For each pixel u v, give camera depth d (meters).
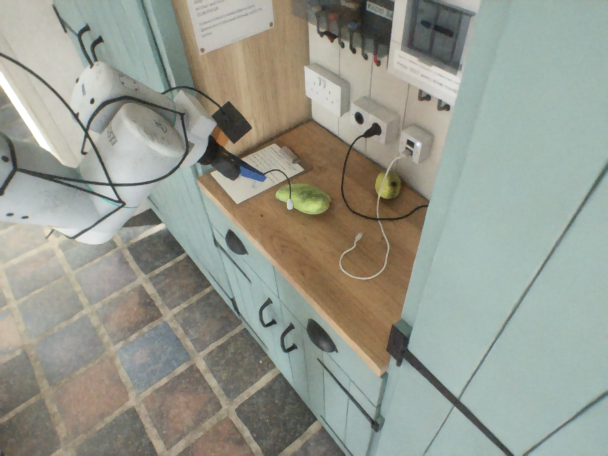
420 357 0.627
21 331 1.860
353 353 0.853
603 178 0.284
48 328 1.861
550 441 0.478
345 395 1.062
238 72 1.055
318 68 1.124
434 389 0.644
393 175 1.011
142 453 1.513
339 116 1.120
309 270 0.927
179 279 2.003
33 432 1.578
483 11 0.309
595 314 0.344
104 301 1.943
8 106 3.073
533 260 0.365
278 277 1.007
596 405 0.395
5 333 1.855
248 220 1.034
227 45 0.994
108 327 1.851
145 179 0.593
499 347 0.465
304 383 1.382
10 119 2.958
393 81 0.950
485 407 0.552
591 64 0.256
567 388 0.413
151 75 1.001
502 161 0.339
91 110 0.589
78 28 1.389
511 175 0.339
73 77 1.713
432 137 0.934
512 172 0.337
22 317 1.905
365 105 1.022
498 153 0.339
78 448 1.535
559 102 0.281
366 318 0.844
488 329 0.464
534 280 0.386
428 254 0.512
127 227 2.239
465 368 0.542
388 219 1.008
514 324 0.426
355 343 0.810
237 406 1.607
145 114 0.590
